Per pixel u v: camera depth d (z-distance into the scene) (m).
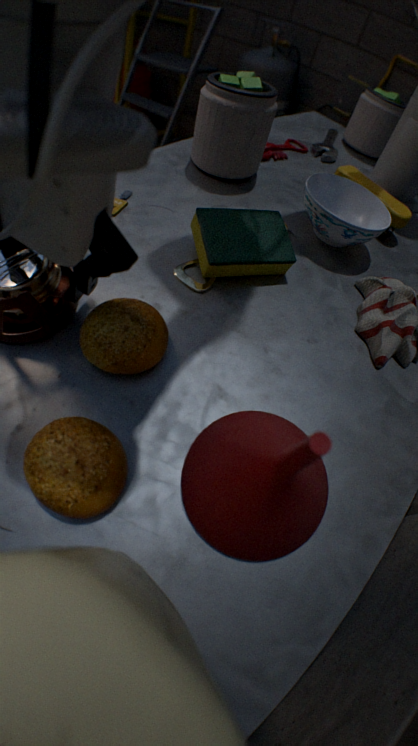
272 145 0.526
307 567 0.234
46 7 0.078
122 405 0.273
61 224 0.187
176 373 0.295
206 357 0.308
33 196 0.124
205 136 0.405
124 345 0.262
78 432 0.222
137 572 0.159
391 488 0.276
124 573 0.121
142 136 0.122
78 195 0.168
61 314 0.281
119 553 0.192
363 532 0.254
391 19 0.954
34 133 0.102
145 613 0.083
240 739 0.063
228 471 0.224
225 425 0.262
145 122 0.123
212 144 0.409
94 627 0.066
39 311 0.255
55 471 0.204
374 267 0.422
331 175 0.412
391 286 0.363
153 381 0.288
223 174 0.443
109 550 0.195
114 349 0.261
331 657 0.189
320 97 1.440
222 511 0.221
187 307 0.332
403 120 0.432
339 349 0.341
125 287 0.331
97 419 0.263
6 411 0.251
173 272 0.348
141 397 0.279
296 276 0.382
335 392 0.315
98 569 0.091
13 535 0.209
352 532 0.252
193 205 0.415
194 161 0.451
